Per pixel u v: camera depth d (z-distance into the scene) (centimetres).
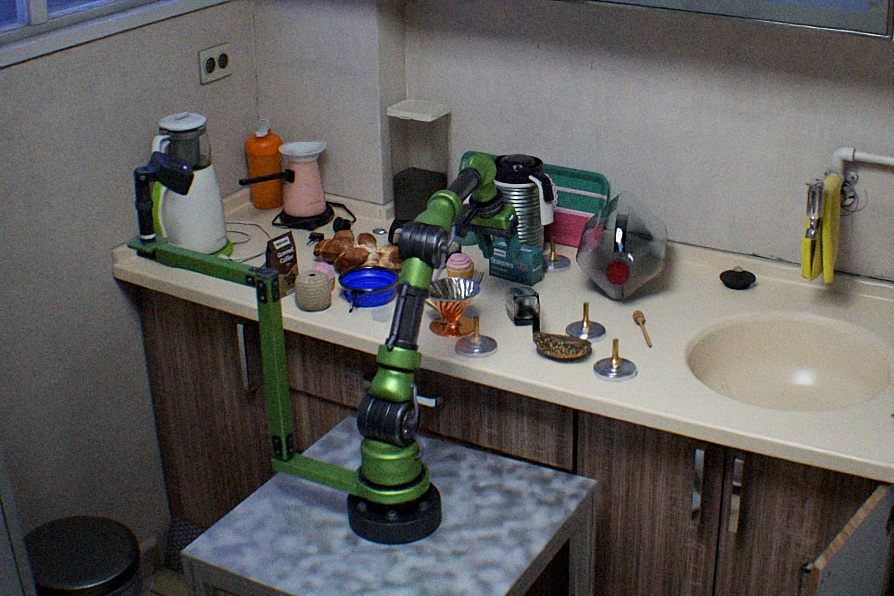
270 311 214.6
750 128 276.6
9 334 257.1
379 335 253.2
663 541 239.9
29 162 256.9
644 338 253.3
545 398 235.0
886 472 206.3
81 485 281.8
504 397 246.6
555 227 302.0
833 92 265.5
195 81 301.9
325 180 320.8
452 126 312.8
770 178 277.5
